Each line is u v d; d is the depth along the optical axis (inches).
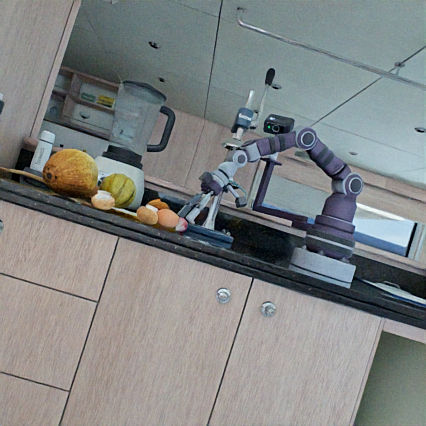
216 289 33.61
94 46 119.74
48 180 33.67
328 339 34.21
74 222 33.04
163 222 35.27
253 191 168.04
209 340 33.56
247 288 33.78
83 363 32.90
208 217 51.73
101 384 32.99
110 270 33.06
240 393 33.72
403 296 44.81
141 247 33.22
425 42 65.89
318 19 68.94
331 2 63.17
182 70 116.34
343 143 138.89
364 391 47.26
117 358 33.07
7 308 32.53
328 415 34.19
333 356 34.23
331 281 35.21
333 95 99.77
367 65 74.48
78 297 32.92
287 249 56.78
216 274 33.61
